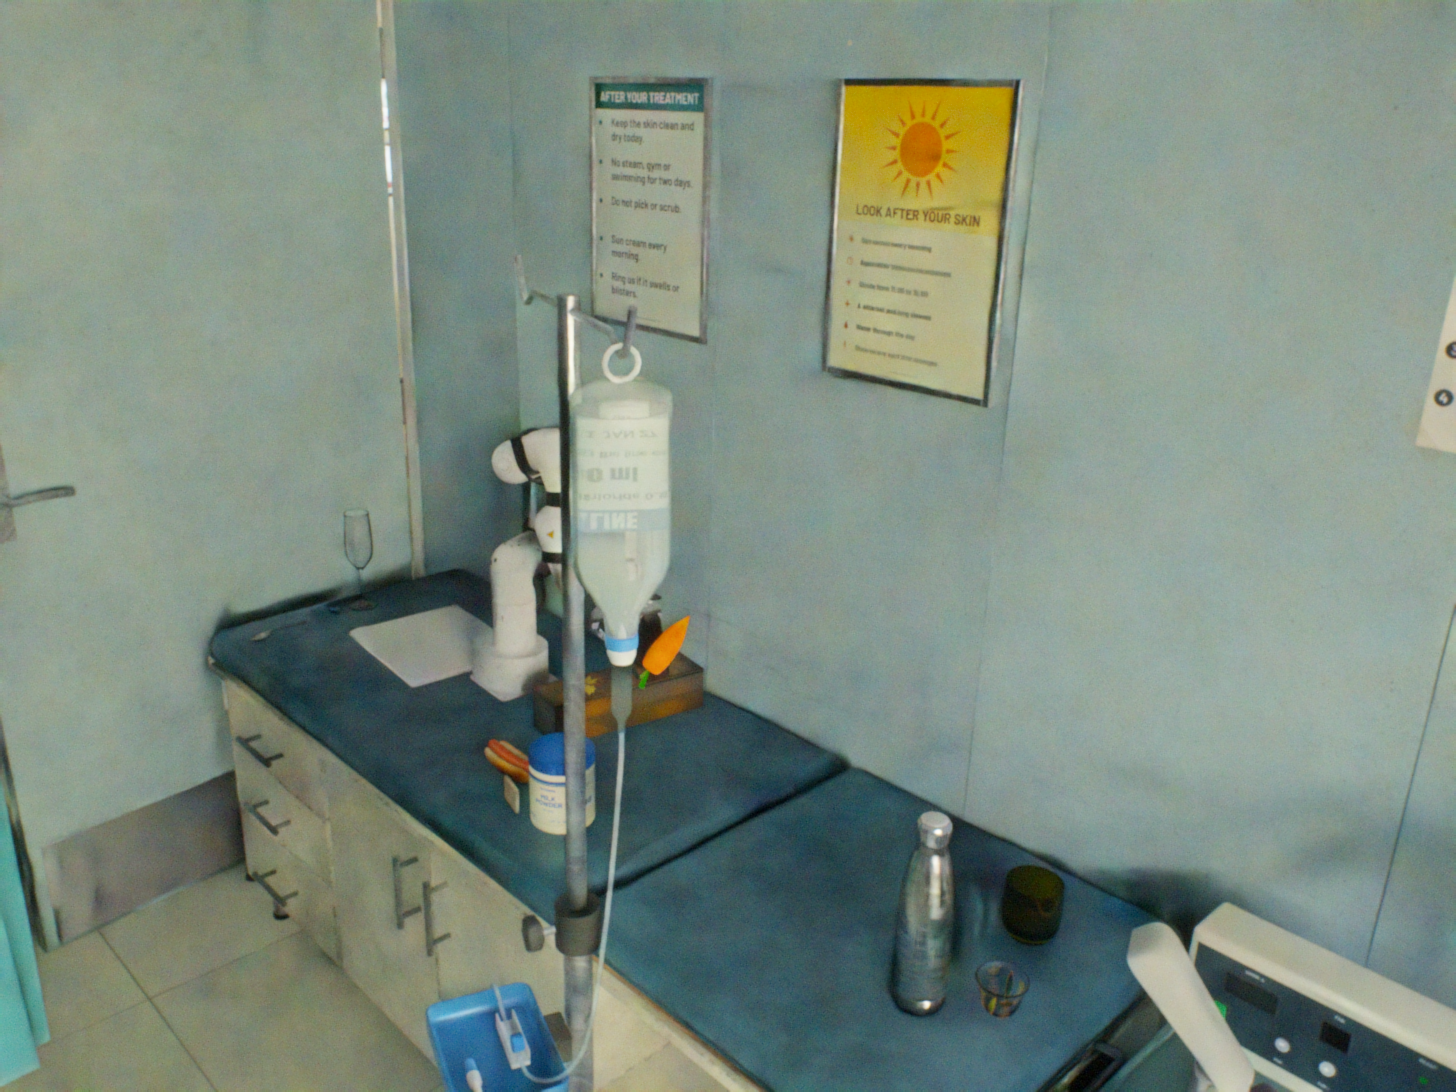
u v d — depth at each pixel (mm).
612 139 2235
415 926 2133
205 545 2689
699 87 2048
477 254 2642
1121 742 1736
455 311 2754
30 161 2242
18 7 2169
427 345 2873
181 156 2448
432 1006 1200
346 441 2901
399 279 2885
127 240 2407
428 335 2860
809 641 2153
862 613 2046
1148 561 1645
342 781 2229
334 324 2802
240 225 2576
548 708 2121
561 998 1808
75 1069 2336
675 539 2362
